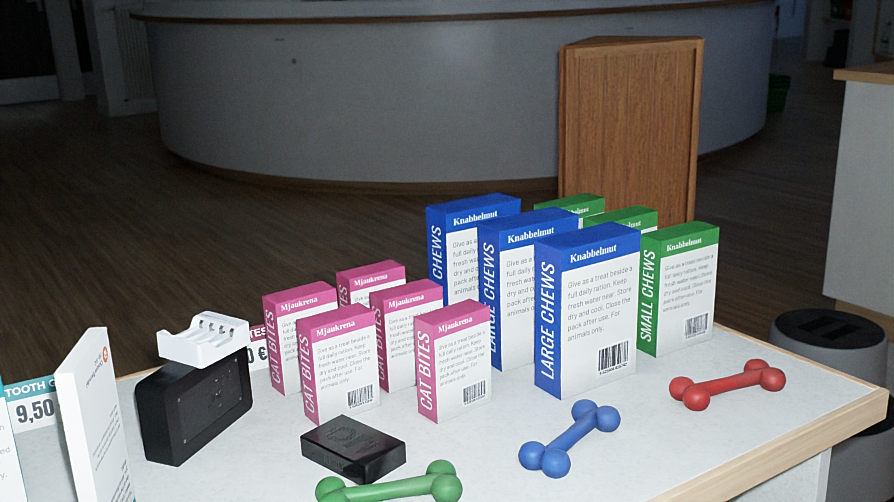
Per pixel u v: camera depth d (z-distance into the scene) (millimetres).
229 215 4820
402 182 5098
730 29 5333
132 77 8152
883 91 2823
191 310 3497
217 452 1014
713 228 1203
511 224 1148
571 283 1062
